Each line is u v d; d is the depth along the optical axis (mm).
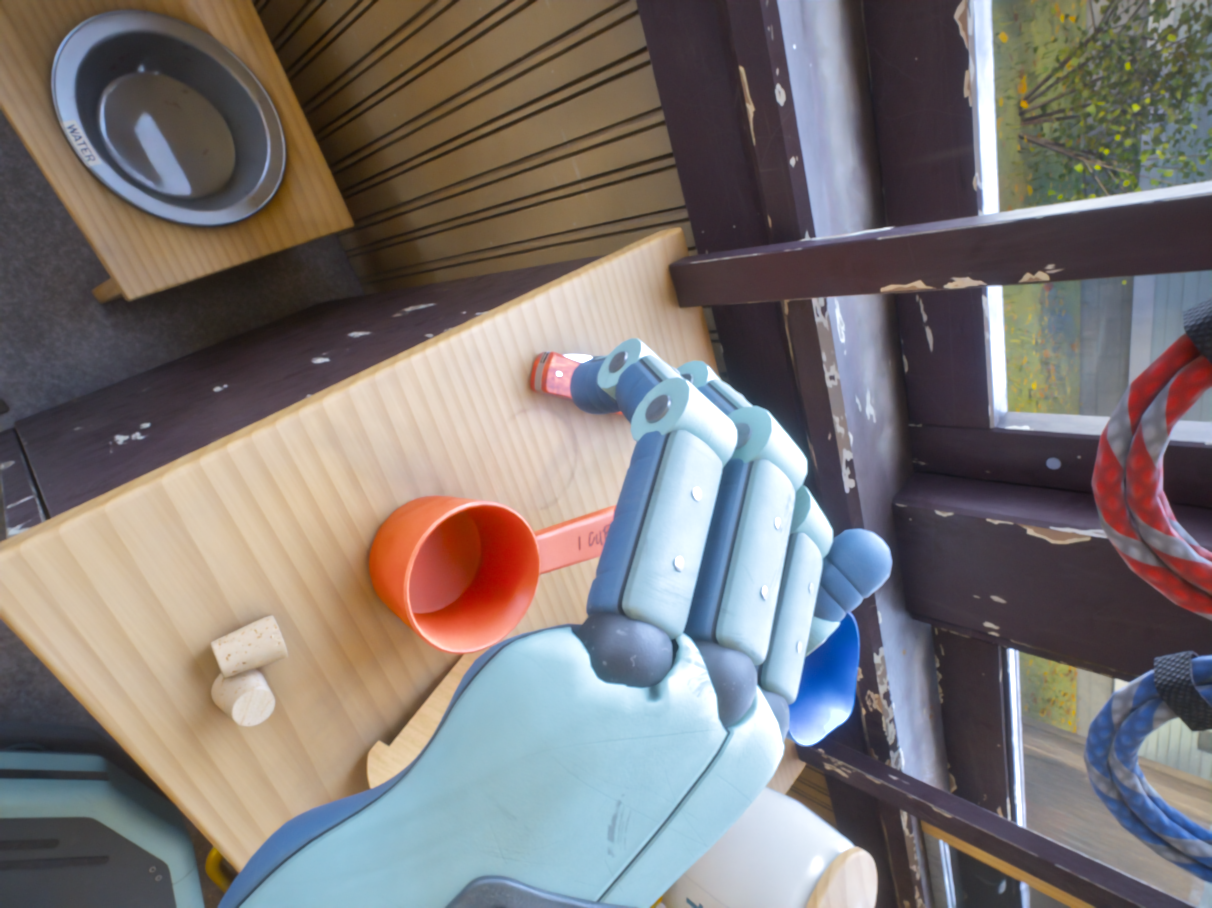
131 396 731
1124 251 318
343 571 372
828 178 477
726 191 547
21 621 280
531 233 771
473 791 85
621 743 85
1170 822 383
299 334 774
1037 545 543
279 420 341
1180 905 522
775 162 461
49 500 390
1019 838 596
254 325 1047
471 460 420
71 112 648
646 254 500
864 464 573
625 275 488
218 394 556
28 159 848
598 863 92
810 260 431
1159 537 297
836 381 527
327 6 810
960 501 586
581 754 84
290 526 349
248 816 354
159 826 839
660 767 90
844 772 718
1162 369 269
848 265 416
